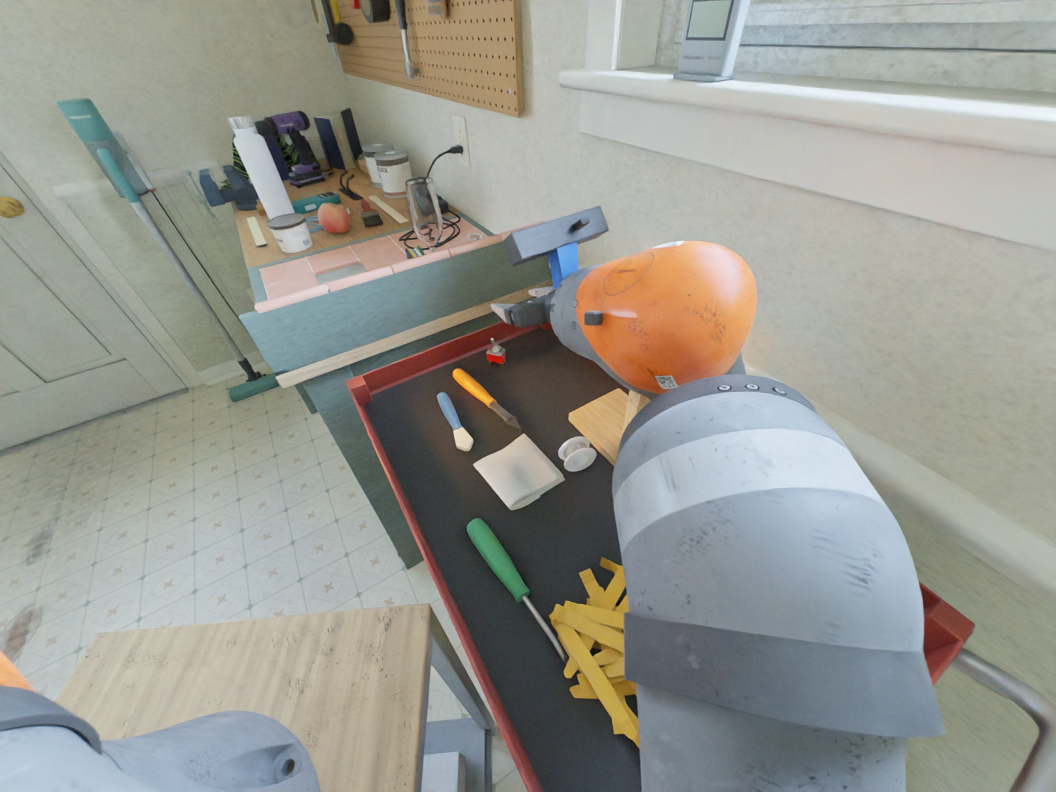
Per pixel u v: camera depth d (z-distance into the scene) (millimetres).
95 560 1403
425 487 589
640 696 196
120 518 1521
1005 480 381
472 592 479
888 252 389
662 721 179
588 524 536
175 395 2021
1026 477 368
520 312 493
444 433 664
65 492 1620
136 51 1364
